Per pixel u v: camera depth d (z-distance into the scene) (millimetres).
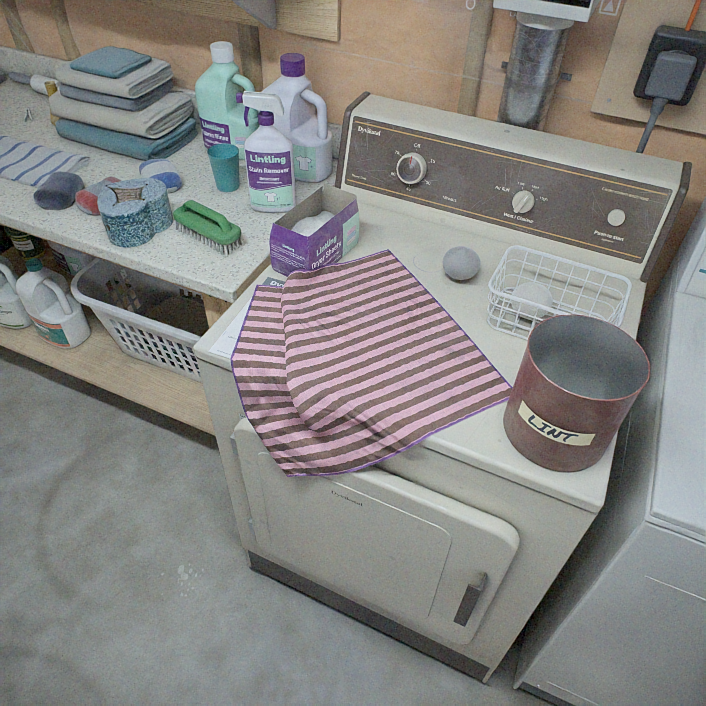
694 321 1071
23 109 1740
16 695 1434
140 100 1486
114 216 1229
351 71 1426
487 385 950
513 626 1171
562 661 1225
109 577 1640
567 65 1218
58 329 1855
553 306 1083
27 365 2177
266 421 1010
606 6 1121
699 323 1067
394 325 1042
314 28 1372
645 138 1160
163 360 1872
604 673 1183
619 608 1002
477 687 1472
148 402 1779
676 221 1331
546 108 1207
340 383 945
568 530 885
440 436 880
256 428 1018
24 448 1926
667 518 804
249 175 1332
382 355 990
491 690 1468
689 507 807
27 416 2016
